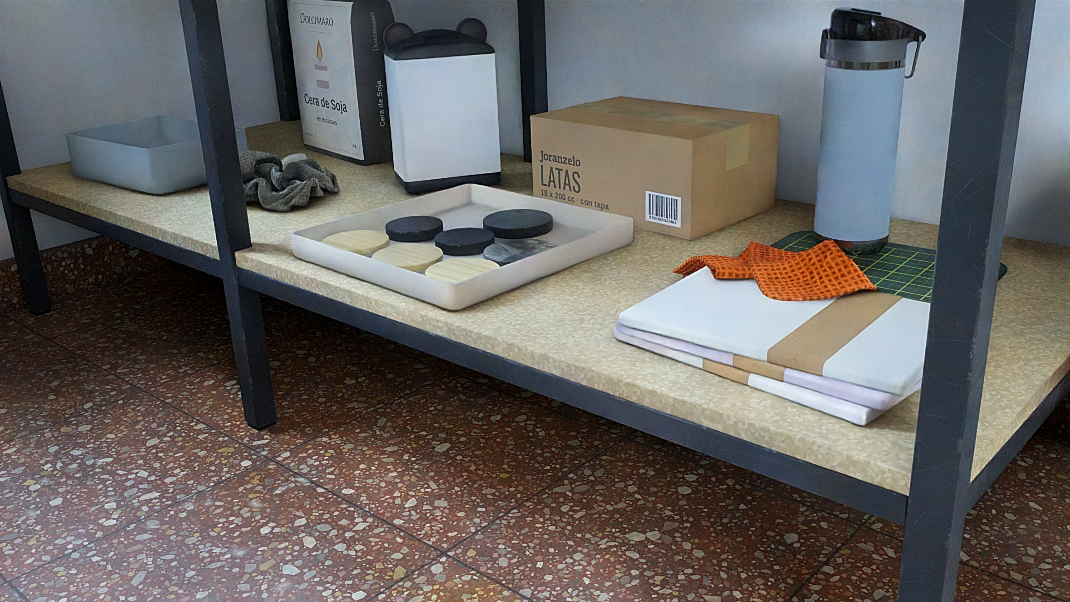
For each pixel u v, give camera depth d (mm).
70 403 1361
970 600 912
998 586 930
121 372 1452
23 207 1624
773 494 1090
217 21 1102
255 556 1014
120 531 1065
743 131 1184
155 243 1309
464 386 1369
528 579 964
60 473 1184
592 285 1032
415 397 1343
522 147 1643
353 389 1372
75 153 1545
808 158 1305
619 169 1205
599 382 839
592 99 1516
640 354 865
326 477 1155
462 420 1276
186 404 1346
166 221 1316
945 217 597
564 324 935
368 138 1564
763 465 748
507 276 1013
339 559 1004
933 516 661
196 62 1105
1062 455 1146
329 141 1634
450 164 1388
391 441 1230
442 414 1293
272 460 1196
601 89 1499
